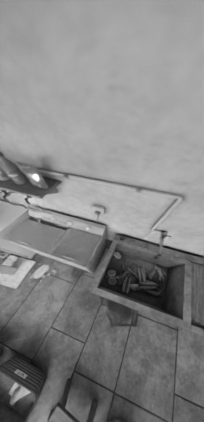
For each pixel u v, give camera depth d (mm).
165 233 857
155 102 334
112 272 1193
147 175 542
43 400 987
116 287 1135
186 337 1235
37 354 1150
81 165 612
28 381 938
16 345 1188
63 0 248
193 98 306
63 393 947
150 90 317
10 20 291
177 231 861
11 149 671
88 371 1087
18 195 1200
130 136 427
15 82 395
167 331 1264
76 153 559
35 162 701
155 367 1105
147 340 1219
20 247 1464
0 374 1058
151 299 1076
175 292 965
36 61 337
